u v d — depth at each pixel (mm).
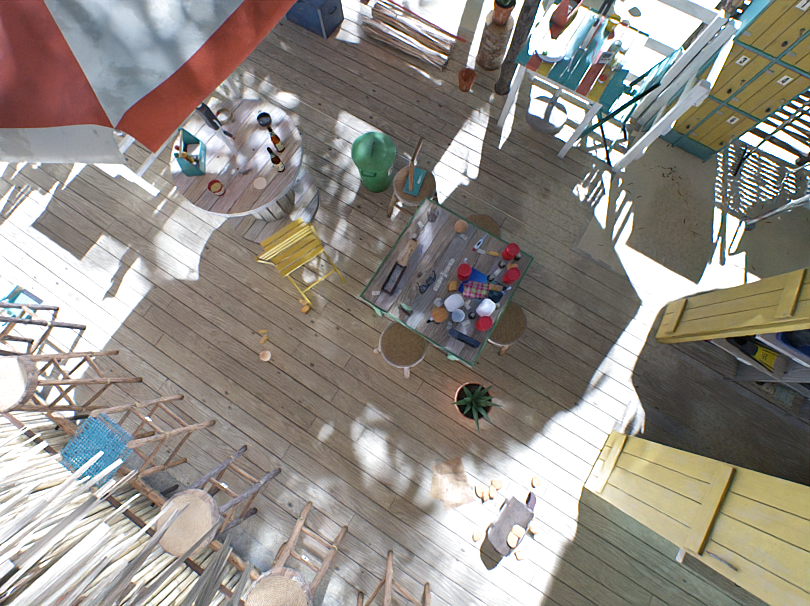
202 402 2710
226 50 910
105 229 3040
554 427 2655
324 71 3416
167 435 2147
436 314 1979
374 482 2573
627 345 2794
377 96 3344
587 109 3304
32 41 774
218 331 2833
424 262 2186
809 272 1817
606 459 2483
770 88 2424
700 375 2738
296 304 2882
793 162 3173
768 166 3165
